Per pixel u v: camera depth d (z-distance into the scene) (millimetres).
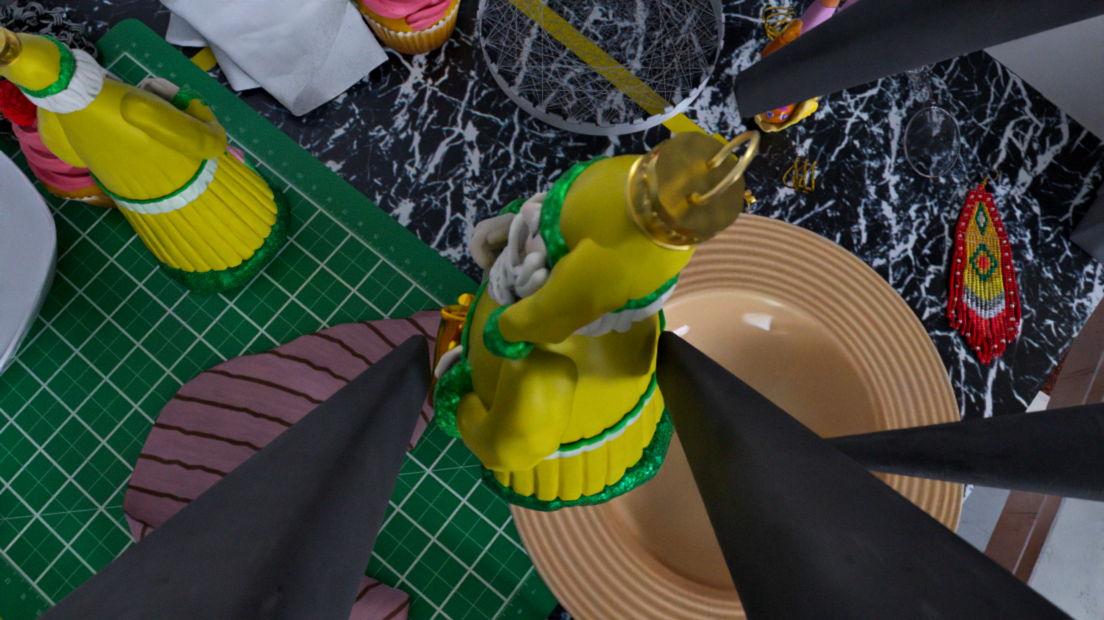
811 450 83
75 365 328
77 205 348
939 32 111
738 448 87
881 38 112
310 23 354
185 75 369
